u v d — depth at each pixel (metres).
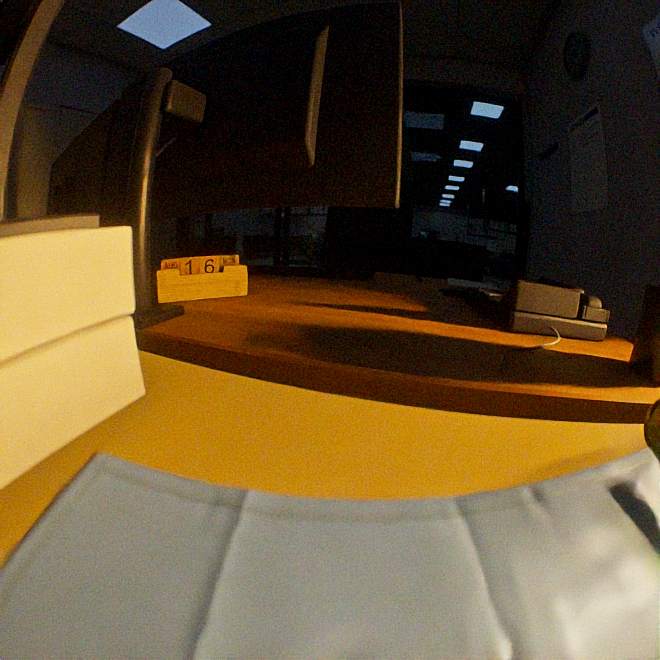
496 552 0.069
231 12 1.034
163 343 0.260
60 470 0.074
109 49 0.942
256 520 0.082
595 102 0.726
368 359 0.231
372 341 0.274
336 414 0.154
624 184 0.714
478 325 0.359
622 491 0.078
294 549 0.073
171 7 0.780
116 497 0.074
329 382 0.222
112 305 0.122
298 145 0.280
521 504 0.088
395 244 1.412
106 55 0.997
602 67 0.544
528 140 1.740
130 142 0.323
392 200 0.298
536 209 1.823
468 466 0.114
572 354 0.266
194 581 0.054
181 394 0.157
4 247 0.052
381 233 1.426
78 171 0.437
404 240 1.391
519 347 0.261
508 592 0.053
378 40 0.230
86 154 0.411
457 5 0.922
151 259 2.520
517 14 0.817
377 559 0.071
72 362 0.096
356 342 0.268
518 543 0.070
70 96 0.953
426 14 1.098
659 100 0.325
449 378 0.203
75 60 0.780
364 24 0.223
